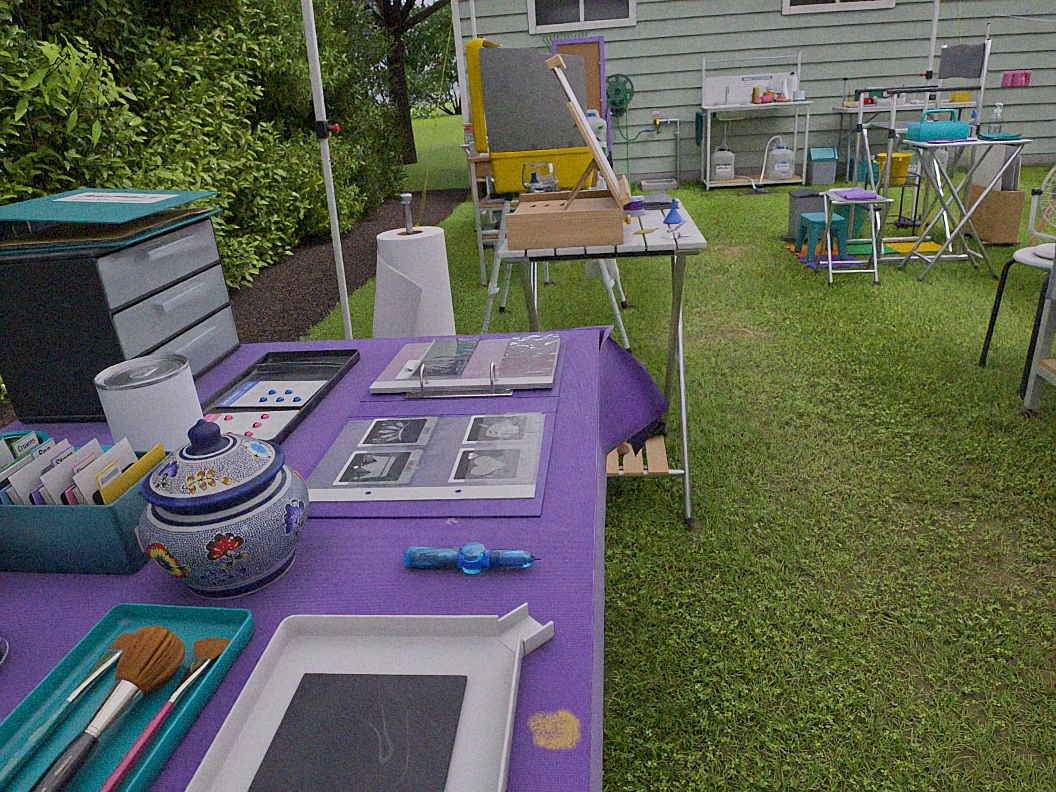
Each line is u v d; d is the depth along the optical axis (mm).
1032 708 1220
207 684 410
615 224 1505
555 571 506
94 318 764
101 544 526
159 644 416
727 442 2210
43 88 2758
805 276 3904
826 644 1389
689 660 1393
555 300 3828
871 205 3742
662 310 3488
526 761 362
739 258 4397
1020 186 6151
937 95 4134
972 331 2911
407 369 873
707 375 2718
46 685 416
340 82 6238
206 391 887
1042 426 2105
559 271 4427
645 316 3462
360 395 837
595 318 3502
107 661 436
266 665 423
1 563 545
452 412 767
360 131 6568
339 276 2392
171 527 471
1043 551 1610
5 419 2837
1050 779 1086
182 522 472
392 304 1165
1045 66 6785
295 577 520
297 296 4348
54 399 811
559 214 1508
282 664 436
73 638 472
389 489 622
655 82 7222
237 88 4574
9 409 2947
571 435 701
